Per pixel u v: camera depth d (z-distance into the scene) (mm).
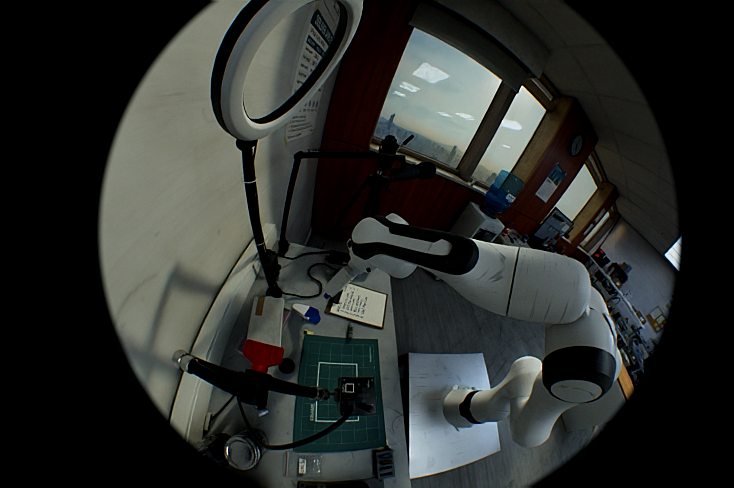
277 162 614
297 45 357
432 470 244
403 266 358
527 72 828
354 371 413
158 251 156
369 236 303
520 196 1685
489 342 1436
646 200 940
